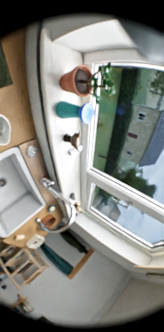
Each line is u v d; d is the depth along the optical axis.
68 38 0.149
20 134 0.393
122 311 0.470
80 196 0.972
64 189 0.659
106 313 0.577
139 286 0.711
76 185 0.782
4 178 0.602
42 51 0.169
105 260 1.344
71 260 1.330
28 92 0.318
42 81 0.241
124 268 1.216
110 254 1.068
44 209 0.813
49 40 0.150
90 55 0.254
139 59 0.185
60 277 1.091
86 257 1.372
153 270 0.519
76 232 1.574
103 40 0.157
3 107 0.276
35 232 0.844
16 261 1.050
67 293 0.891
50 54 0.189
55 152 0.442
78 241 1.513
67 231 1.653
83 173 0.724
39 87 0.274
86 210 1.144
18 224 0.623
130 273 1.092
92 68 0.290
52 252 1.321
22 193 0.800
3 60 0.162
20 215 0.680
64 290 0.927
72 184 0.720
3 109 0.280
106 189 0.680
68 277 1.096
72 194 0.749
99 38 0.148
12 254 1.183
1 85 0.218
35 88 0.281
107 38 0.143
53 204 0.880
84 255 1.408
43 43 0.149
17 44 0.152
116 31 0.104
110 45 0.182
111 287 0.979
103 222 1.036
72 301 0.788
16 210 0.706
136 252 0.808
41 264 1.213
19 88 0.283
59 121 0.376
